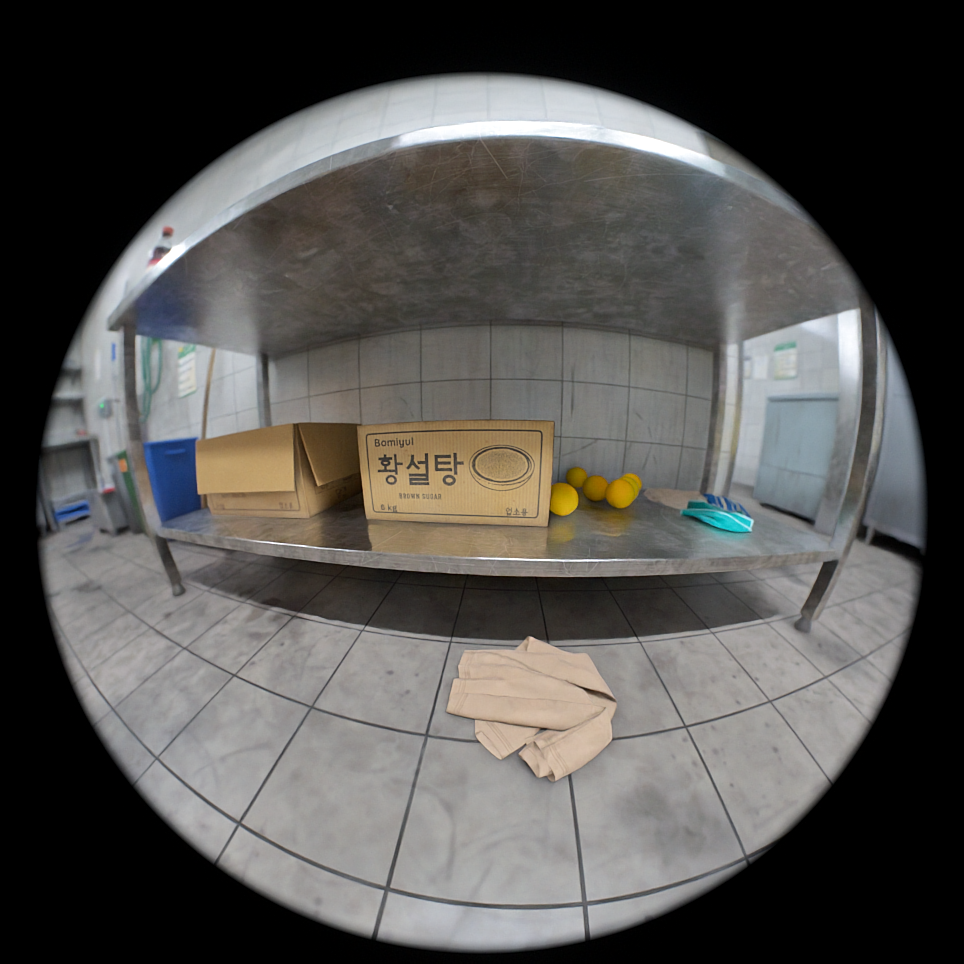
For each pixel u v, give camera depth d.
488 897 0.105
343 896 0.088
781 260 0.197
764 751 0.180
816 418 0.929
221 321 0.448
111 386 0.904
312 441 0.503
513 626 0.531
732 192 0.129
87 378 0.883
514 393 0.832
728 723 0.244
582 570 0.357
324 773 0.218
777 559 0.322
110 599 0.382
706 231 0.221
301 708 0.304
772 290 0.282
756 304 0.354
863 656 0.218
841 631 0.306
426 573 0.746
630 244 0.314
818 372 1.235
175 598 0.483
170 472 0.801
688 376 0.741
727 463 0.818
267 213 0.193
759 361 1.931
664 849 0.121
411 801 0.204
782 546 0.344
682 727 0.264
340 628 0.500
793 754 0.153
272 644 0.422
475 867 0.136
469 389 0.840
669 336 0.705
